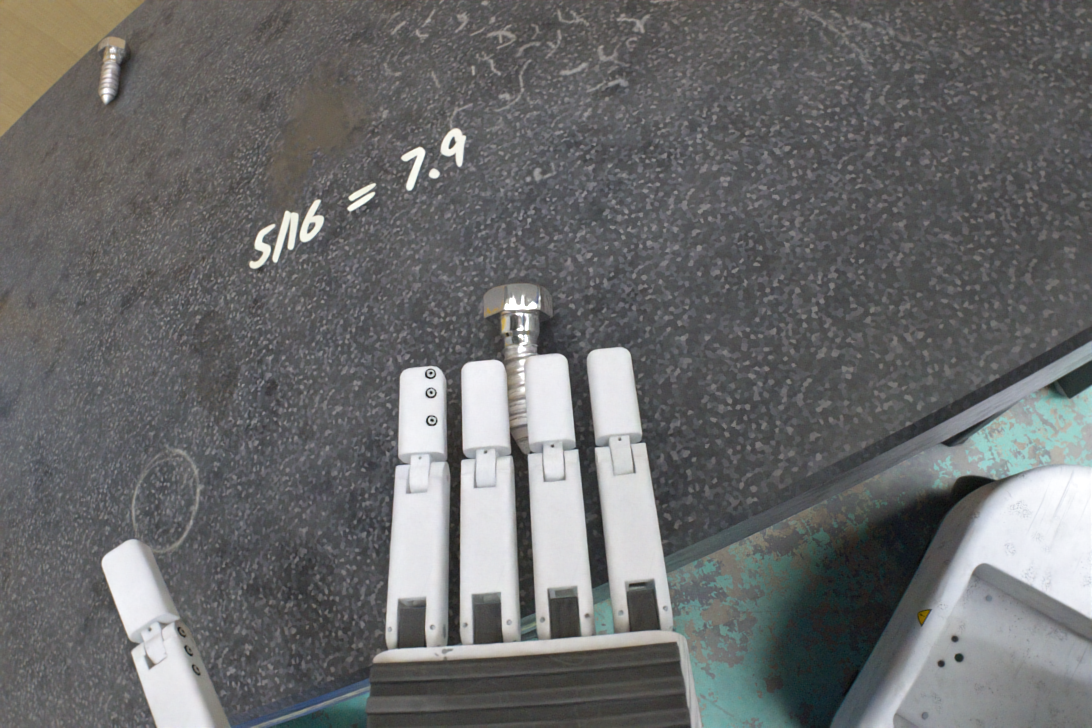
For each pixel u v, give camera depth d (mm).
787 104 242
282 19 397
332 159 328
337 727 1196
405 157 306
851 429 198
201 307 332
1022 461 917
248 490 280
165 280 353
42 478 346
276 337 303
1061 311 183
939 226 206
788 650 964
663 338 231
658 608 153
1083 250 186
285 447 280
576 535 166
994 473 929
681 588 1055
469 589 160
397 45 340
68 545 318
